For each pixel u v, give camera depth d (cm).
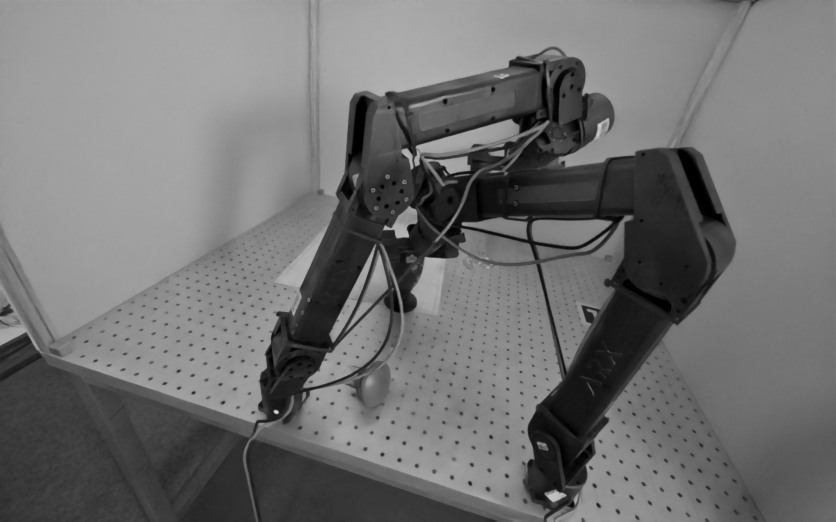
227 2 70.6
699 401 63.7
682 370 70.1
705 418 61.3
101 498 105.4
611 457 51.9
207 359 56.2
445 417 53.6
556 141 45.1
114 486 108.5
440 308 77.5
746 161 66.8
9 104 43.1
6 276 45.3
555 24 88.1
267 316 67.0
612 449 53.1
